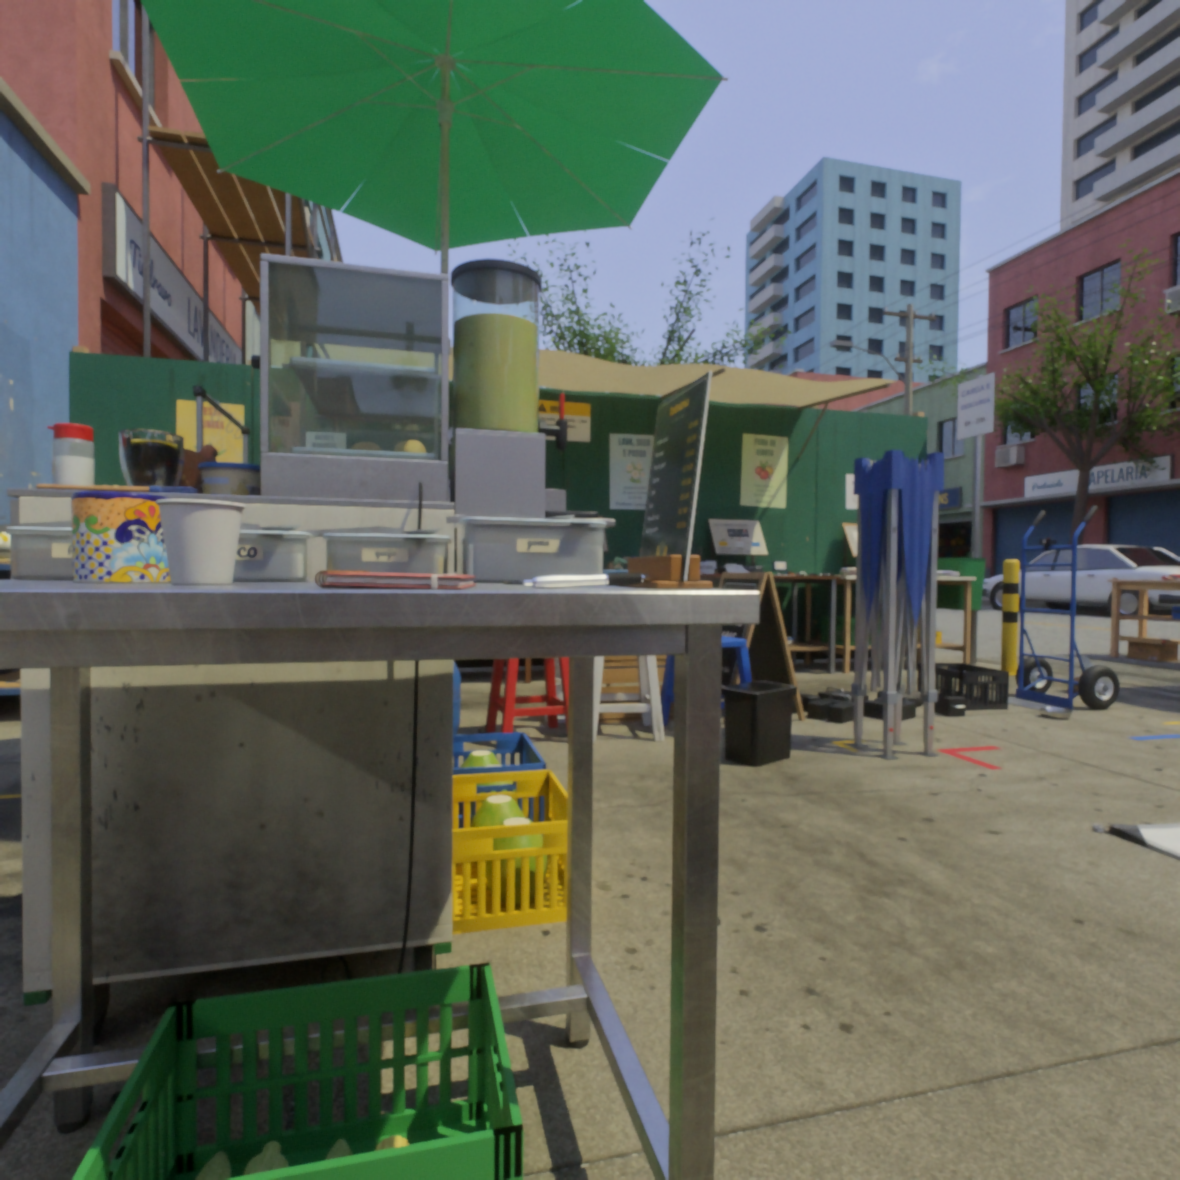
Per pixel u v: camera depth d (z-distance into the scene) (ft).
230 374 15.791
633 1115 2.616
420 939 3.780
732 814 7.209
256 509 3.524
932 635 9.615
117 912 3.415
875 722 11.789
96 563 2.344
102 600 1.639
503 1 6.297
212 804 3.508
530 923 4.903
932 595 9.598
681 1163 2.136
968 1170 2.917
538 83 7.555
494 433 4.013
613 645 2.047
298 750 3.602
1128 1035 3.788
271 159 8.430
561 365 14.939
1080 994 4.156
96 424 15.162
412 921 3.767
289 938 3.613
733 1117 3.189
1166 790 8.168
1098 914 5.145
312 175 8.781
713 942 2.142
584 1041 3.649
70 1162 2.913
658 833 6.663
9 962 4.383
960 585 18.987
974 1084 3.438
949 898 5.377
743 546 18.397
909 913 5.132
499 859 4.840
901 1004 4.042
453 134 8.512
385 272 3.681
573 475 17.818
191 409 15.611
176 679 3.453
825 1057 3.592
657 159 8.251
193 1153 2.851
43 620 1.611
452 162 8.921
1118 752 9.923
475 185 9.246
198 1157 2.856
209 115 7.527
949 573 18.561
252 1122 2.910
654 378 15.905
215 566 2.239
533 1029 3.789
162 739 3.445
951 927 4.934
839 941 4.730
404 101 7.987
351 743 3.666
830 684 15.836
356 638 1.869
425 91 7.414
